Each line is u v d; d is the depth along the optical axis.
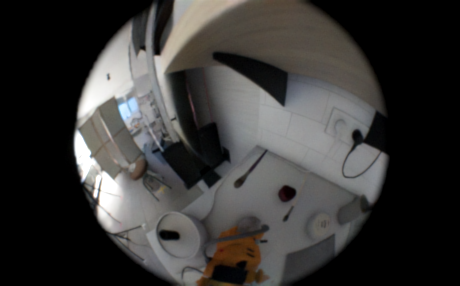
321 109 0.170
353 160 0.117
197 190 1.090
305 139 0.249
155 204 0.819
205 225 0.177
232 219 0.193
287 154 0.331
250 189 0.267
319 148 0.219
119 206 0.479
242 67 0.073
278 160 0.347
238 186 0.235
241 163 0.351
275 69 0.126
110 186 0.676
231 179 0.303
